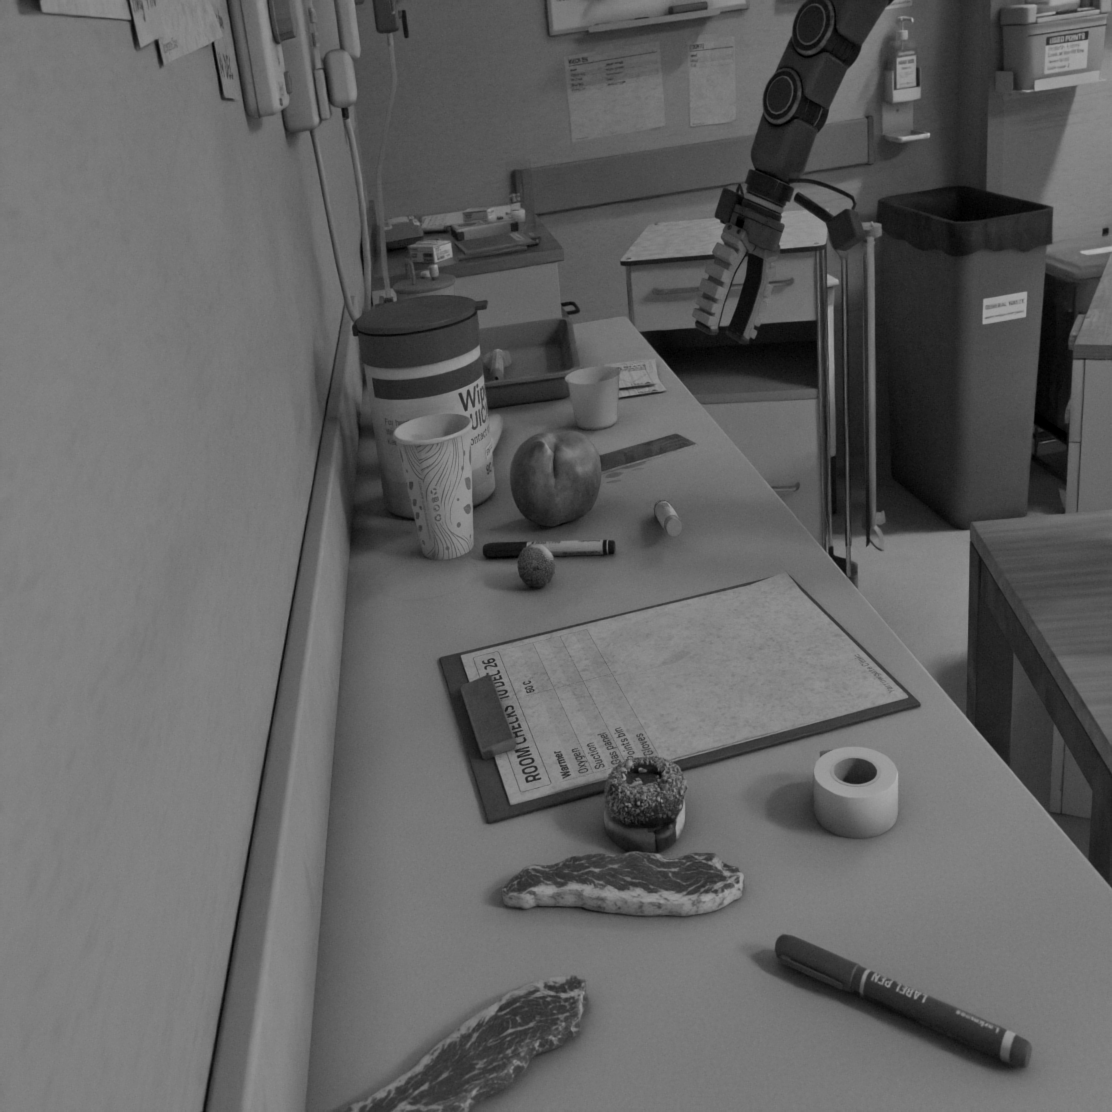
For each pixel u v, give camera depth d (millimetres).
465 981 641
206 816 530
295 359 1104
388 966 659
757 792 760
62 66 452
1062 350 3337
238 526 700
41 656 350
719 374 2748
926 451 3514
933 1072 551
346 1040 614
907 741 790
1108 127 3556
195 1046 463
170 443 552
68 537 389
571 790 781
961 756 767
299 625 834
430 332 1190
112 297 482
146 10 609
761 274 1108
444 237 2971
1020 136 3526
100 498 430
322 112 1272
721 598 999
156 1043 414
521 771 806
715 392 2628
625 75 3501
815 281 2486
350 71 1271
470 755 834
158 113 621
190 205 678
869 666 872
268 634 758
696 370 2801
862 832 705
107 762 399
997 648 1150
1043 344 3441
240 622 668
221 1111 456
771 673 880
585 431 1457
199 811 518
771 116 1053
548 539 1170
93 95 493
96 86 499
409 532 1232
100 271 469
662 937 653
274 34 979
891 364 3668
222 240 774
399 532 1236
